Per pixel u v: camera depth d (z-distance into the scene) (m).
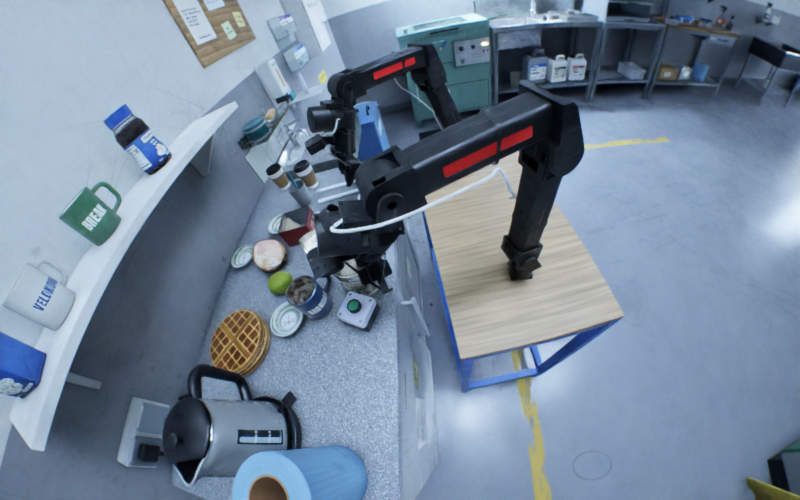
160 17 0.542
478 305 0.597
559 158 0.299
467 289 0.628
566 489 0.814
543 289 0.575
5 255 0.229
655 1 1.690
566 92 2.616
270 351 0.598
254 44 1.063
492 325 0.561
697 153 1.619
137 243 0.520
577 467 0.854
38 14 0.214
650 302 1.155
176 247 0.637
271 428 0.412
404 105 3.123
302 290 0.621
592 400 1.000
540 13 2.119
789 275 0.835
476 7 2.154
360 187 0.299
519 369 1.189
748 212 1.175
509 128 0.265
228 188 0.874
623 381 0.996
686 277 1.146
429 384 1.075
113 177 0.462
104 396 0.366
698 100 2.044
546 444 0.956
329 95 2.098
